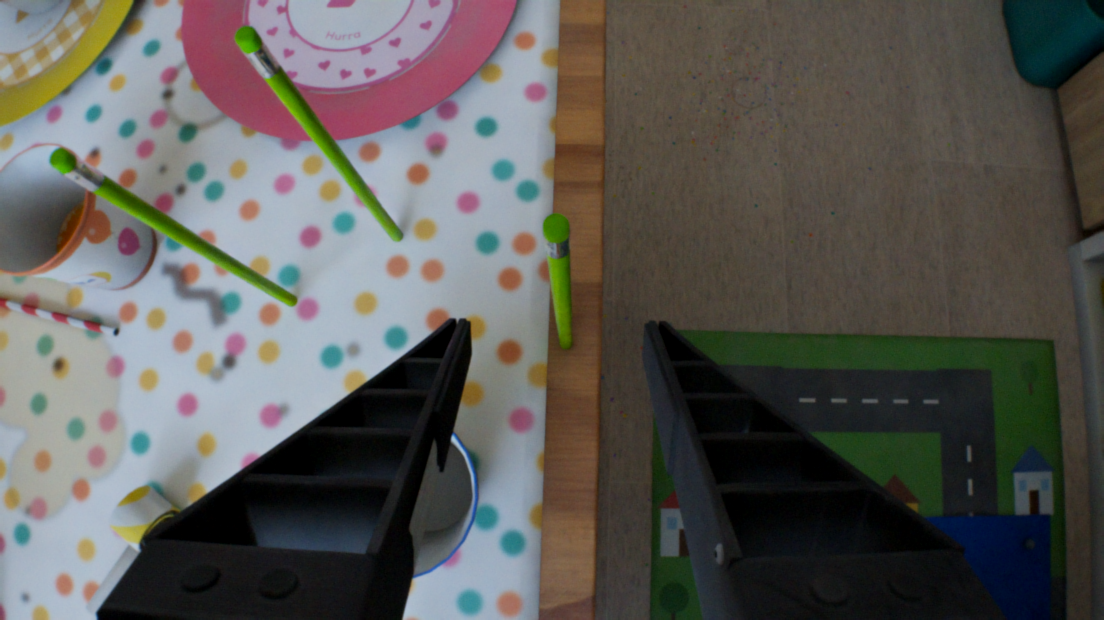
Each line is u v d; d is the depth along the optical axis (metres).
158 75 0.405
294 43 0.403
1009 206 1.147
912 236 1.141
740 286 1.132
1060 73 1.130
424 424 0.106
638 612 1.032
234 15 0.407
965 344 1.094
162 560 0.073
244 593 0.069
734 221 1.156
